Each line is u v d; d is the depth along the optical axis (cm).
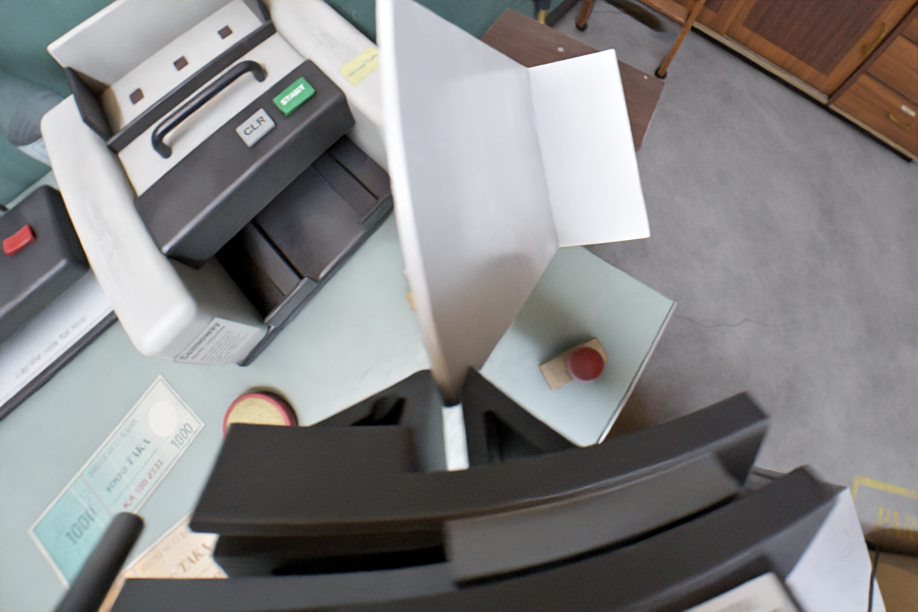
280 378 22.4
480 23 109.5
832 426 76.8
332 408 22.3
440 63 12.1
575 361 25.4
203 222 19.1
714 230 118.5
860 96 145.7
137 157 20.1
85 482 10.5
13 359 12.4
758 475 38.8
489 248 12.2
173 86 24.9
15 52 19.0
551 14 156.2
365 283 30.7
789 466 68.8
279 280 26.0
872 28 132.1
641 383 83.4
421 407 6.0
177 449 15.1
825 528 23.5
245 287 25.1
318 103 27.3
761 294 105.4
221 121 24.7
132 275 14.4
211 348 17.0
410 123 9.4
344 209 33.0
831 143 153.0
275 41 30.9
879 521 55.6
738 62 174.1
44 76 22.1
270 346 23.9
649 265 107.2
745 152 141.9
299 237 29.9
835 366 90.2
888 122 143.9
